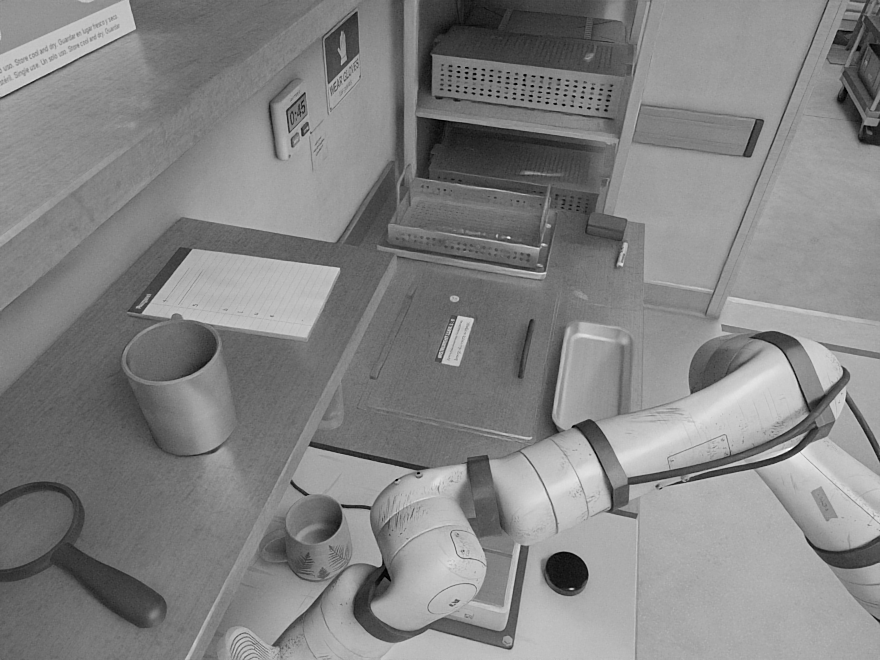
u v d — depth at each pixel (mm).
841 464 597
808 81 2228
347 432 1195
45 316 682
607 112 1744
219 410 577
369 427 1205
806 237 3431
